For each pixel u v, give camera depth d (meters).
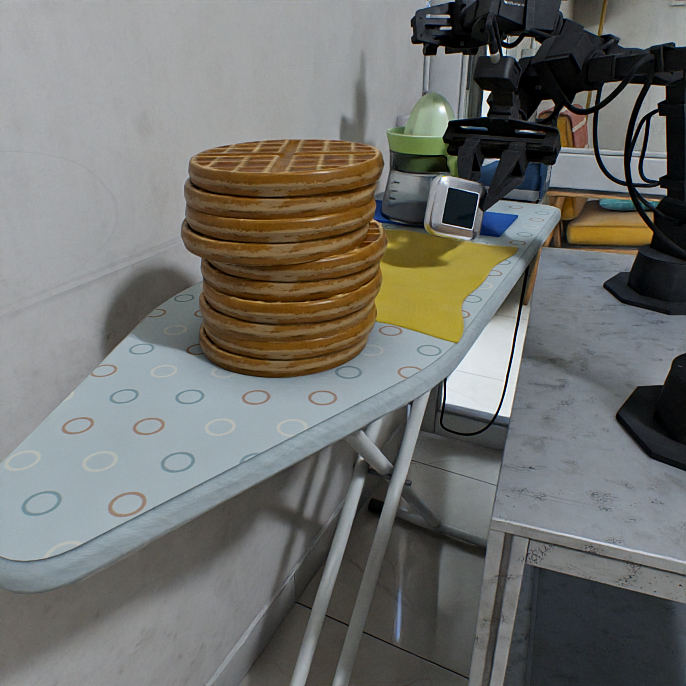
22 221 0.577
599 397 0.808
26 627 0.681
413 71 1.365
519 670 1.033
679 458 0.673
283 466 0.454
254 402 0.504
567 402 0.797
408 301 0.699
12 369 0.599
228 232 0.481
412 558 1.453
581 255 1.352
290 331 0.518
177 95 0.726
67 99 0.595
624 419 0.744
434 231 0.741
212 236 0.494
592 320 1.033
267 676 1.184
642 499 0.626
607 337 0.973
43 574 0.350
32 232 0.589
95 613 0.778
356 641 0.952
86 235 0.647
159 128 0.711
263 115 0.889
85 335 0.673
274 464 0.446
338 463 1.430
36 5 0.547
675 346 0.941
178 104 0.731
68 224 0.624
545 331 0.995
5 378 0.594
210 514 0.975
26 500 0.397
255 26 0.832
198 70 0.750
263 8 0.840
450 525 1.552
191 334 0.626
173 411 0.493
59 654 0.735
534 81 0.779
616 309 1.075
